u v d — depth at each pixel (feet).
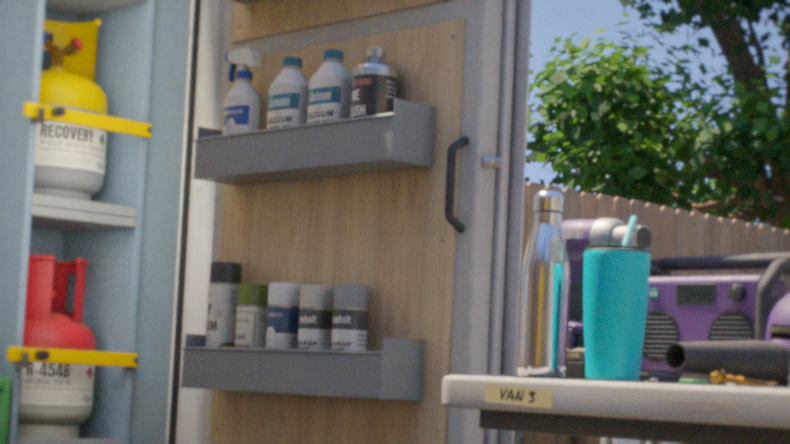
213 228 10.692
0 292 11.012
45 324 11.191
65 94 11.297
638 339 6.679
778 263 7.561
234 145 10.004
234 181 10.312
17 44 11.140
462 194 9.011
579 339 7.188
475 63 9.028
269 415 10.055
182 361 11.113
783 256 7.744
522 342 6.972
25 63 11.039
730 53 72.612
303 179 10.017
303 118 9.782
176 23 11.874
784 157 62.523
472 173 8.968
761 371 6.748
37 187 11.296
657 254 28.673
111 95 11.912
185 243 11.177
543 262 6.953
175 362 11.110
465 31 9.109
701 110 62.326
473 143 8.983
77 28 11.952
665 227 28.861
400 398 8.949
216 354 9.948
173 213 11.814
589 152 69.586
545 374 6.918
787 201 71.111
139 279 11.585
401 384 8.957
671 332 7.898
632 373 6.664
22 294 10.846
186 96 11.364
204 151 10.229
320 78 9.561
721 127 63.691
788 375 6.896
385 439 9.264
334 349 9.251
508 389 6.848
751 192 64.896
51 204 11.022
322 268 9.808
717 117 64.119
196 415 10.950
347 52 9.816
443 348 8.985
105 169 11.883
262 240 10.264
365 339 9.280
